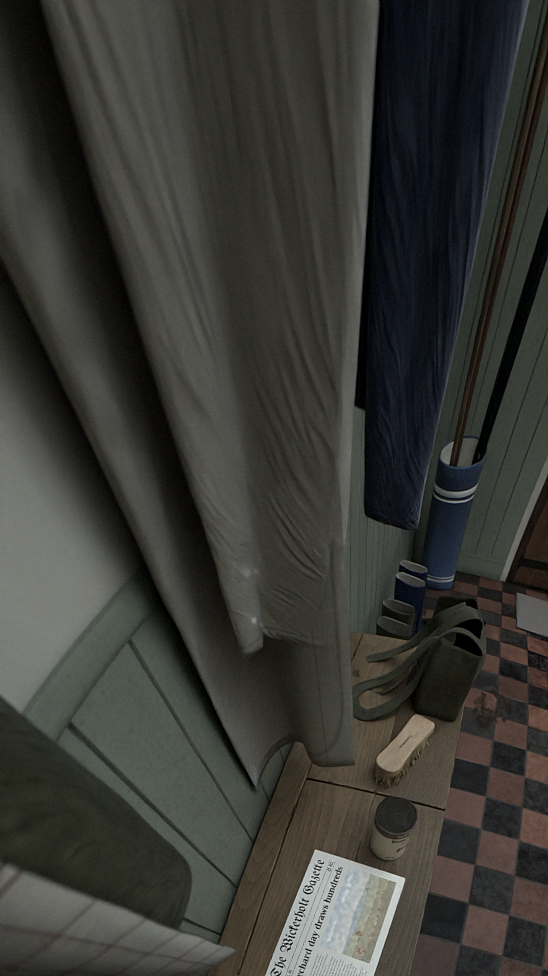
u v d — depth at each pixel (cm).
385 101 26.6
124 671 22.9
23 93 12.7
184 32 13.0
